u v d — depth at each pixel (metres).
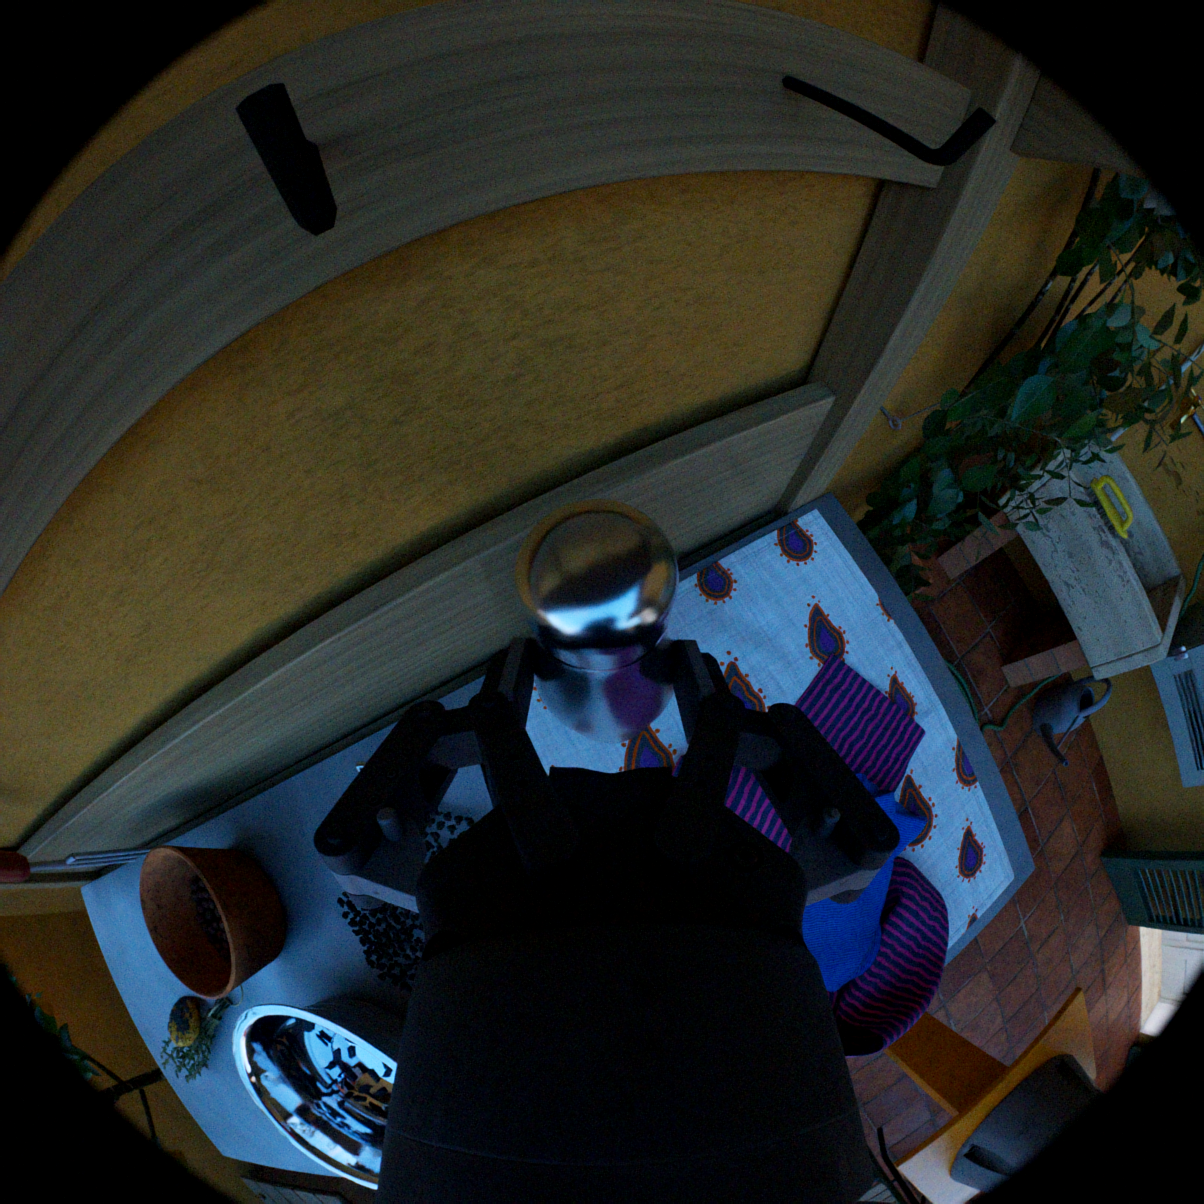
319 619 0.222
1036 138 0.052
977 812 0.293
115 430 0.065
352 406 0.146
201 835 0.304
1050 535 0.775
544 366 0.181
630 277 0.155
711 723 0.124
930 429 0.287
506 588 0.277
